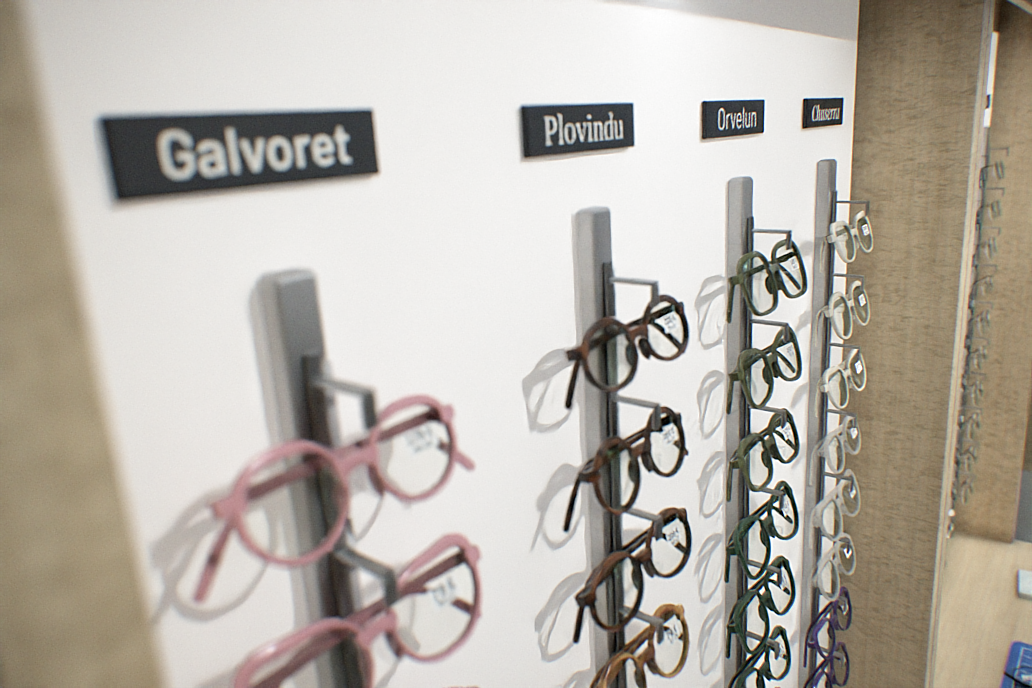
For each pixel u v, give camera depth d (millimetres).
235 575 328
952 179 878
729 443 722
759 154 715
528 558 497
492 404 450
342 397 362
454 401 424
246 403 323
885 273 946
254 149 305
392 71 363
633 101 533
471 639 460
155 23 276
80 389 149
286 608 351
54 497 147
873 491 1021
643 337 489
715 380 696
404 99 371
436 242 399
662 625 541
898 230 926
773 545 874
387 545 396
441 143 394
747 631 775
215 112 292
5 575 142
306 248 337
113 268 274
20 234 138
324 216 343
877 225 939
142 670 165
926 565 1000
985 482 1868
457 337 420
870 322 971
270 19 311
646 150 554
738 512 735
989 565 1785
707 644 753
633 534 606
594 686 540
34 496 145
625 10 512
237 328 315
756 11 674
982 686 1418
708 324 670
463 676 458
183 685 315
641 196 556
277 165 314
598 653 570
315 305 324
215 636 324
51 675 151
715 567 746
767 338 785
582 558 550
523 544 491
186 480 305
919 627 1026
